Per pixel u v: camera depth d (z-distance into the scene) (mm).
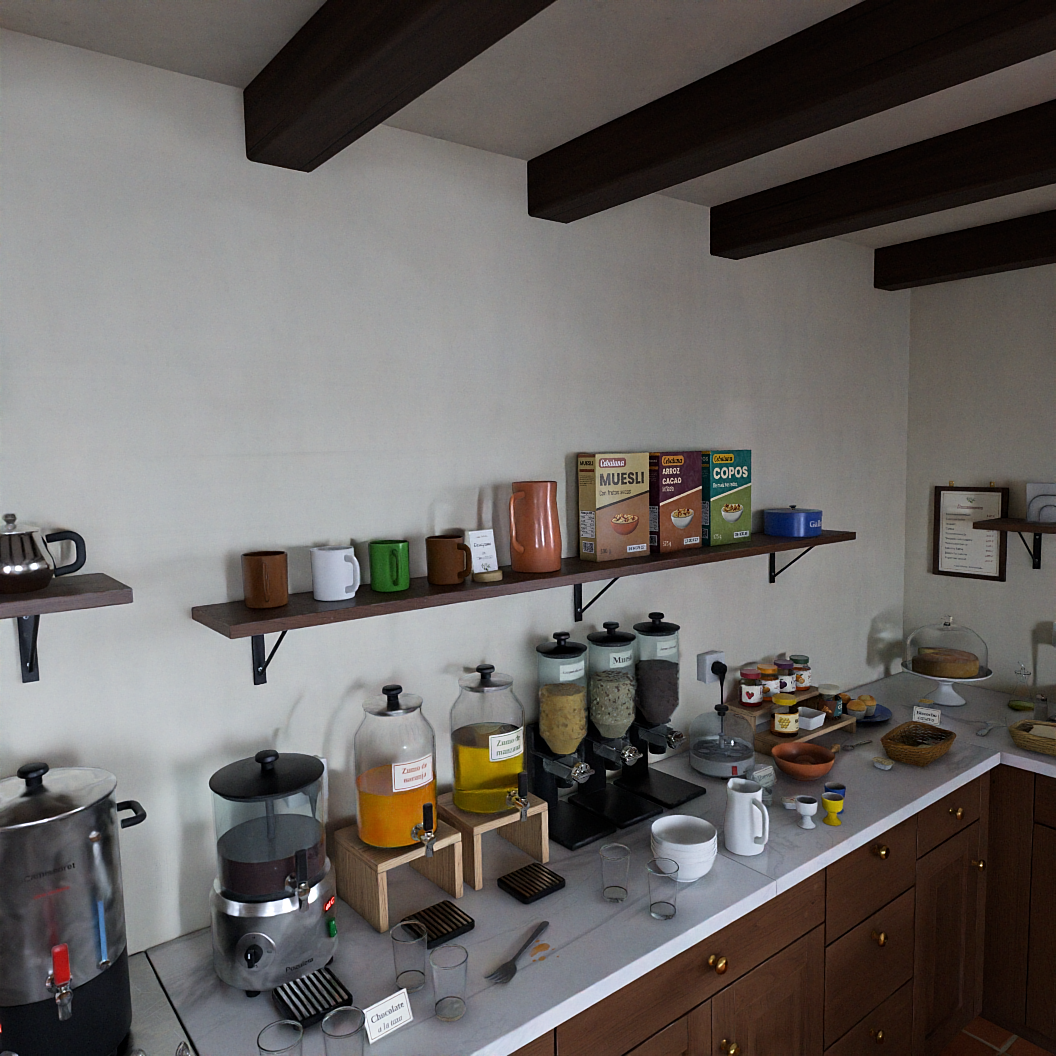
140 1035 1260
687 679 2374
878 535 2993
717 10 1261
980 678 2646
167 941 1508
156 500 1448
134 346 1413
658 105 1576
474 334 1846
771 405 2546
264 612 1424
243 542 1548
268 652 1592
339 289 1640
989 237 2555
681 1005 1542
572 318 2022
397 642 1770
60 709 1375
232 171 1495
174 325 1451
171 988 1370
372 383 1697
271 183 1541
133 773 1453
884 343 2935
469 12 1016
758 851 1770
